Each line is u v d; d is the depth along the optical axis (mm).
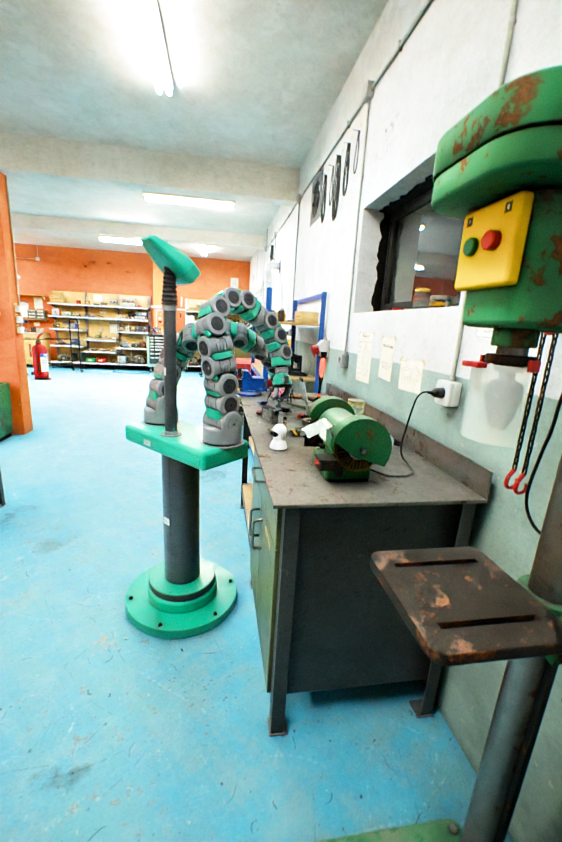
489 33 1190
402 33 1770
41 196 5472
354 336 2353
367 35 2160
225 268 10191
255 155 3781
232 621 1769
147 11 2032
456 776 1186
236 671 1510
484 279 495
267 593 1301
